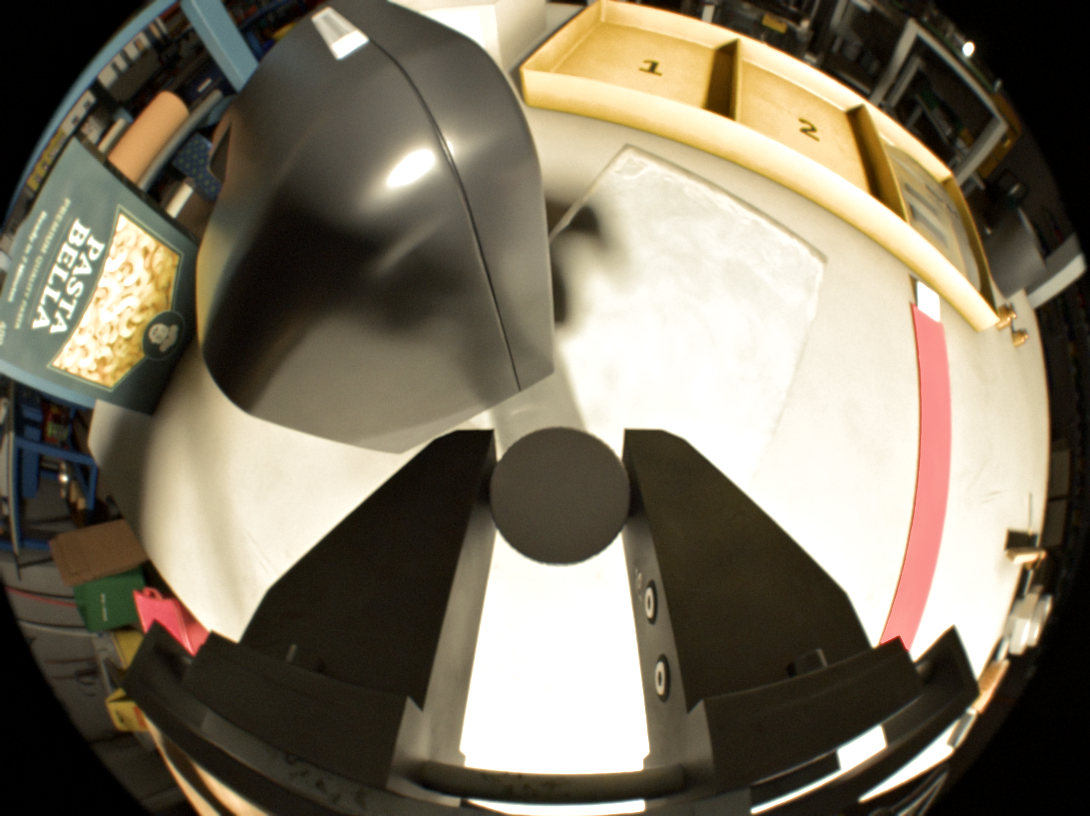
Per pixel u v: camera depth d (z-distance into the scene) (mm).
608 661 148
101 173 61
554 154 207
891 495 151
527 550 78
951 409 156
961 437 151
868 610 138
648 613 59
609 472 80
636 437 93
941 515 142
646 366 175
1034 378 144
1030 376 146
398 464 173
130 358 151
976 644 103
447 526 68
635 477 81
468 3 231
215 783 127
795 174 179
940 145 1408
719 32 211
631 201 196
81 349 104
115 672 646
